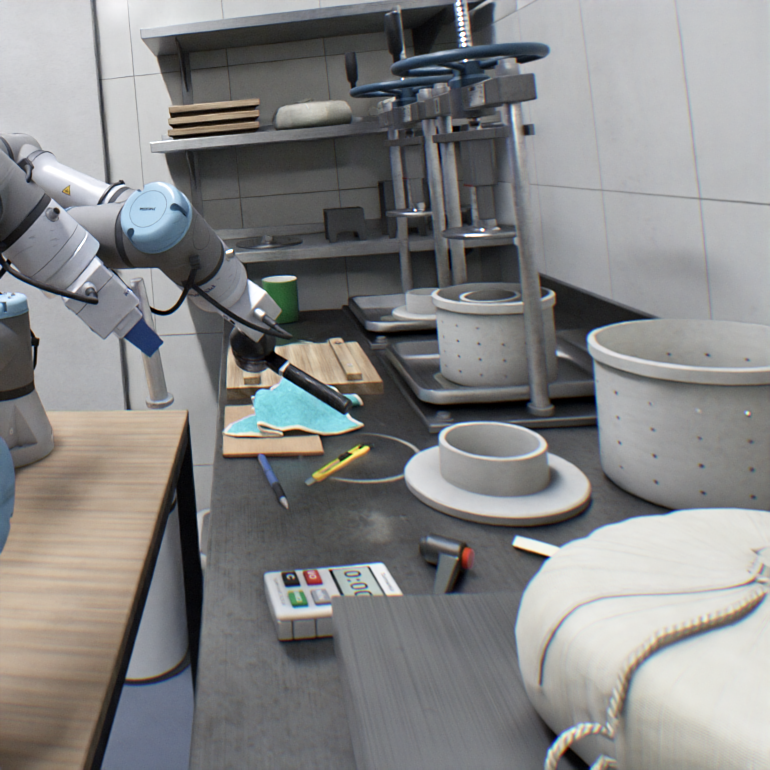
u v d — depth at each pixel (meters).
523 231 0.888
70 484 0.812
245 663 0.503
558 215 1.451
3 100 2.197
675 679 0.260
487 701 0.355
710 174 0.946
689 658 0.266
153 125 2.163
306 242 1.857
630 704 0.268
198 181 2.125
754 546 0.327
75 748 0.421
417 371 1.099
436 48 2.018
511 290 1.052
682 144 1.006
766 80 0.821
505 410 0.905
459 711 0.351
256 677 0.487
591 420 0.850
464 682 0.371
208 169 2.127
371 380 1.067
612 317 1.213
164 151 1.823
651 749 0.257
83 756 0.414
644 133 1.105
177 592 1.672
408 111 1.350
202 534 1.930
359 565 0.580
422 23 1.950
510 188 1.707
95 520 0.721
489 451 0.776
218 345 2.102
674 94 1.015
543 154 1.500
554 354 0.978
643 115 1.104
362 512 0.708
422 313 1.411
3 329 0.896
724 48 0.893
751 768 0.224
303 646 0.515
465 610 0.434
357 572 0.568
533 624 0.332
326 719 0.440
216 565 0.639
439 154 1.914
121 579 0.609
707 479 0.610
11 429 0.886
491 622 0.419
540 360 0.877
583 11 1.267
